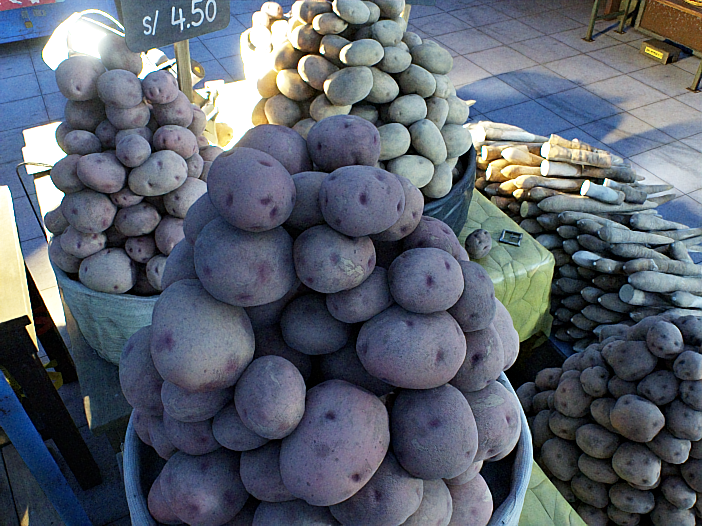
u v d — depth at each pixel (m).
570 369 1.239
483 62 4.389
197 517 0.556
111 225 1.096
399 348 0.490
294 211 0.509
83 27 1.595
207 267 0.485
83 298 1.149
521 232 1.647
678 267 1.630
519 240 1.612
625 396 1.013
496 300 0.655
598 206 1.768
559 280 1.730
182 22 1.107
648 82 4.118
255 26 2.047
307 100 1.363
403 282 0.495
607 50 4.522
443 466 0.501
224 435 0.528
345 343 0.550
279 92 1.444
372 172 0.478
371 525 0.517
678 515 1.024
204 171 1.158
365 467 0.484
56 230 1.160
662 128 3.656
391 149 1.292
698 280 1.647
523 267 1.552
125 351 0.636
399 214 0.489
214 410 0.538
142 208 1.084
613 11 4.924
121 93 1.038
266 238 0.488
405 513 0.514
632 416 0.983
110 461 2.044
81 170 1.022
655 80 4.140
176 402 0.529
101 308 1.148
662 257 1.689
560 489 1.140
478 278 0.536
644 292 1.601
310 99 1.362
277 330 0.576
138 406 0.609
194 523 0.561
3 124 3.786
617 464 1.032
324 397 0.500
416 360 0.492
